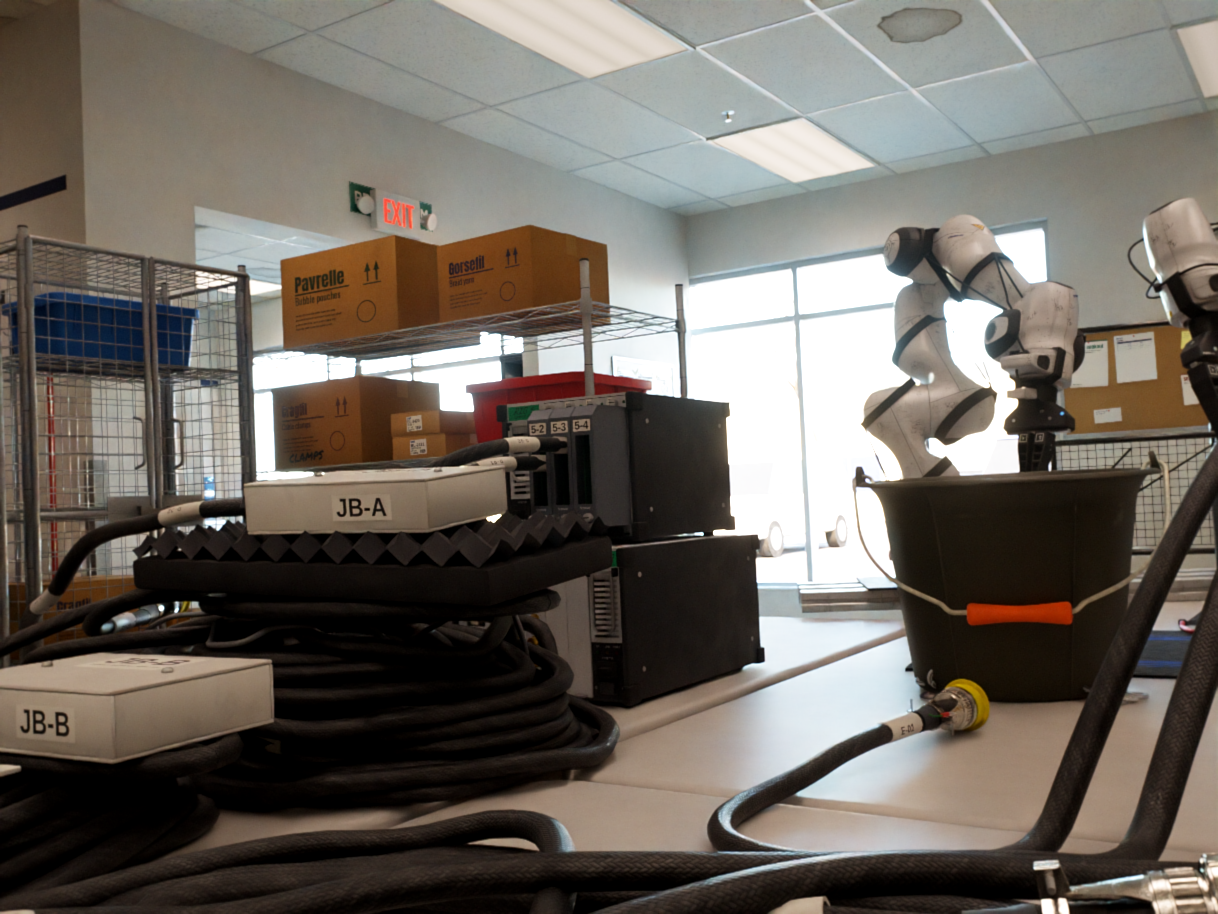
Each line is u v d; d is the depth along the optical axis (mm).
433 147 6151
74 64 4470
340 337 3558
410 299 3483
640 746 1069
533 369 6857
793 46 5341
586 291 2979
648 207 8021
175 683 756
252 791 891
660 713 1231
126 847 730
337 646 977
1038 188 7088
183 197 4805
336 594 951
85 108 4452
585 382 2977
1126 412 6796
